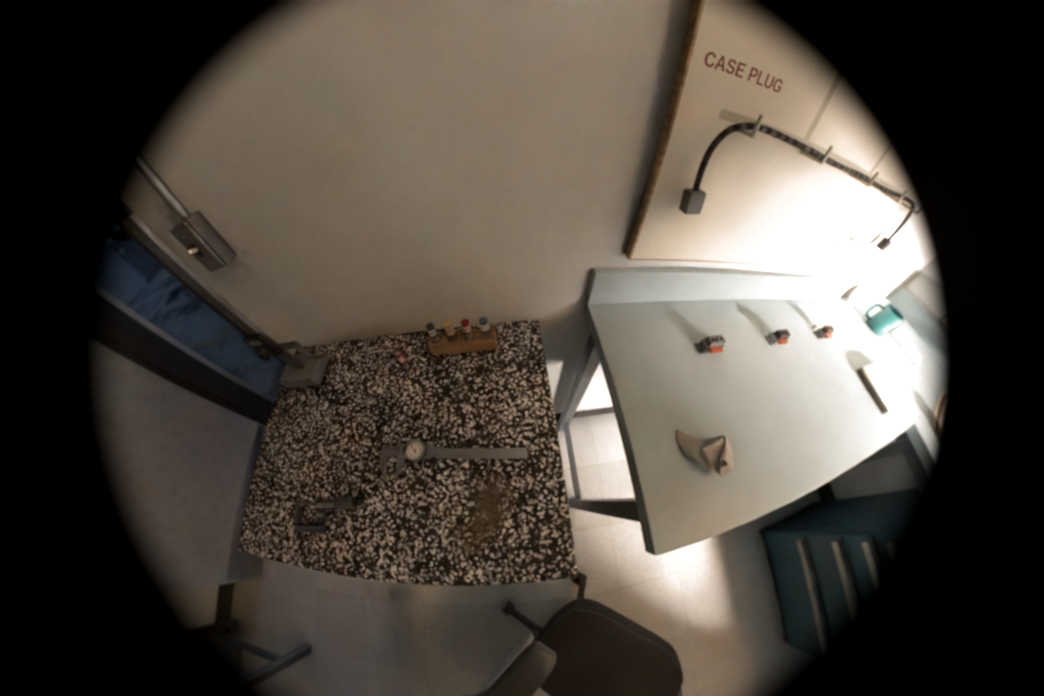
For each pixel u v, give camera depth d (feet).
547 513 1.030
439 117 0.747
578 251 1.400
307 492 1.059
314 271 1.267
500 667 1.500
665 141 0.800
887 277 1.513
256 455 3.278
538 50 0.572
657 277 1.516
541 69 0.629
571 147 0.895
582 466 3.798
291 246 1.089
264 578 2.592
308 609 2.442
